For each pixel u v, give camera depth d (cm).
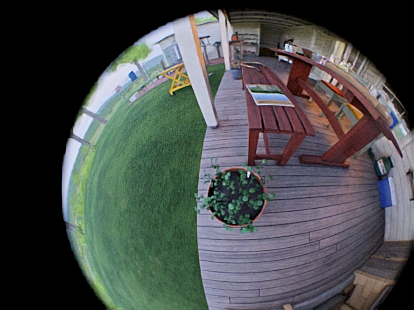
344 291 37.0
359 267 48.1
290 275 59.5
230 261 64.7
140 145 96.5
